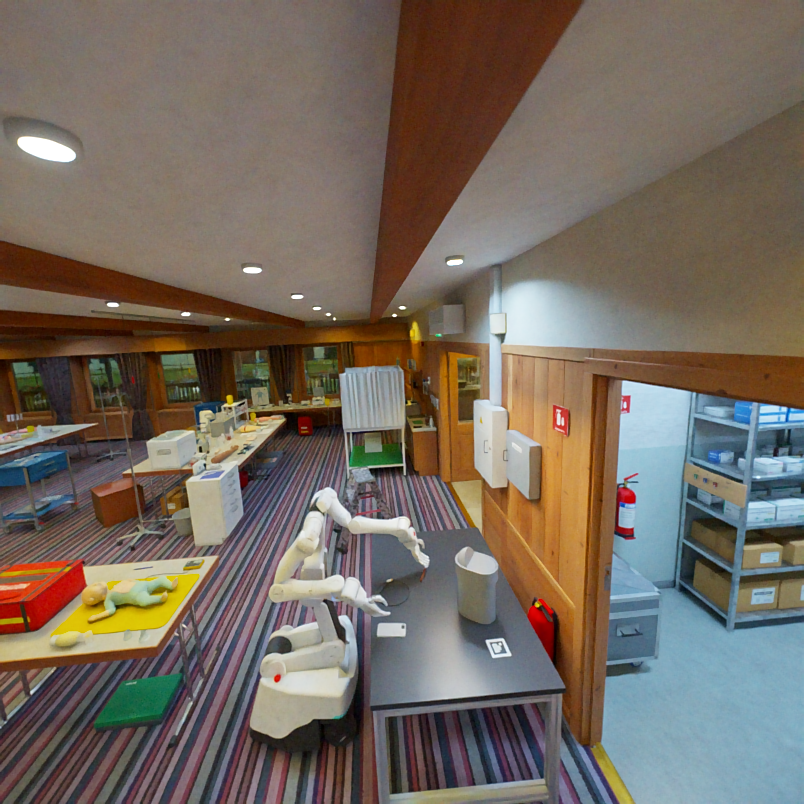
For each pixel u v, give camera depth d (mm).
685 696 2077
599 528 1668
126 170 945
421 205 891
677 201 1113
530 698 1442
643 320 1277
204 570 2354
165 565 2430
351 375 5230
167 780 1800
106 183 1012
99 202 1138
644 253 1255
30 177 956
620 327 1395
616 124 846
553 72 663
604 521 1651
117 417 8515
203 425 5875
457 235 1733
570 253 1702
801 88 747
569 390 1779
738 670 2215
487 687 1440
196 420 8023
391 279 2017
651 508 2816
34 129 721
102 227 1369
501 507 2851
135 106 698
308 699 1847
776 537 2537
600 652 1780
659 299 1202
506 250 2110
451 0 347
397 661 1576
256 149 875
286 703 1860
